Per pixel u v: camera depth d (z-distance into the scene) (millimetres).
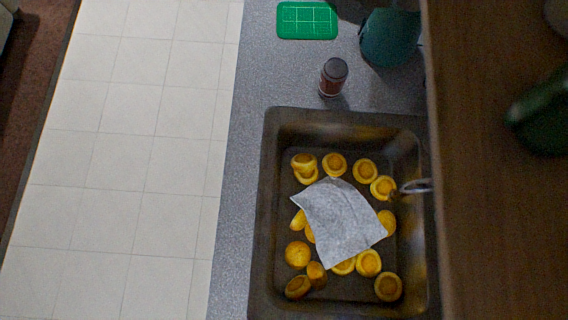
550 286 312
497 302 307
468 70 381
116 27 2091
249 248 826
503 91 373
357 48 1006
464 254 320
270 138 912
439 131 358
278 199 1034
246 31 1018
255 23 1027
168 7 2143
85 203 1758
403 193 594
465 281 312
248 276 807
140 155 1842
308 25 1024
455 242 323
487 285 311
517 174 344
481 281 312
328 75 845
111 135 1874
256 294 792
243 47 1001
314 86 965
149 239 1708
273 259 977
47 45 2043
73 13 2113
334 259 946
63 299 1617
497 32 397
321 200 992
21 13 2025
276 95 954
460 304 306
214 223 1737
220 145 1866
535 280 314
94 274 1653
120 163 1826
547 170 346
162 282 1647
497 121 362
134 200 1766
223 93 1964
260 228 838
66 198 1764
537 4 411
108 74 1990
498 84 376
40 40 2053
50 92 1945
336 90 893
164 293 1632
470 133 357
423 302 813
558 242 324
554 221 330
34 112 1908
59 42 2051
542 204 335
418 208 884
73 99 1937
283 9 1041
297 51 999
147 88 1966
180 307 1614
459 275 314
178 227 1728
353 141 1027
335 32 1018
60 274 1651
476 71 381
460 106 367
